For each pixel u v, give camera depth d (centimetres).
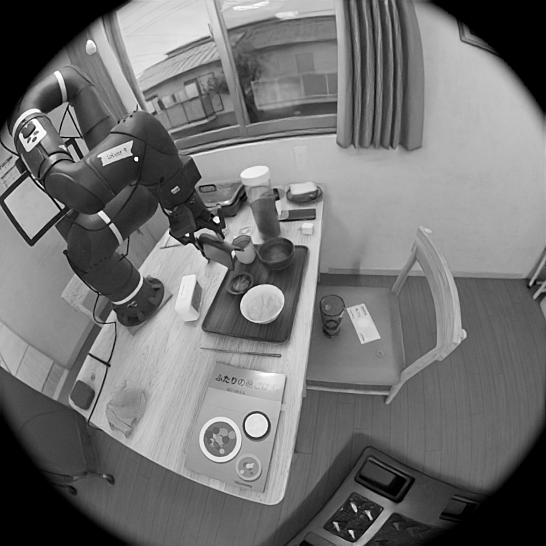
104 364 57.4
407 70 55.5
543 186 65.7
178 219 37.8
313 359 75.4
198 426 42.6
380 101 65.7
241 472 35.1
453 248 116.9
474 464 59.6
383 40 50.1
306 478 78.9
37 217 35.7
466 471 59.1
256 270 73.0
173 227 37.7
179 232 38.0
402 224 114.4
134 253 145.6
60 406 82.1
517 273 113.7
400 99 66.3
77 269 44.3
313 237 79.5
